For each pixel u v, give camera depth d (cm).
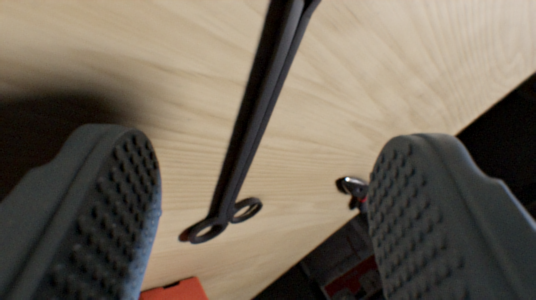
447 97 19.8
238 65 8.6
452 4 11.8
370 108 15.2
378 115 16.4
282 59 8.8
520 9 15.3
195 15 6.9
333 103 13.0
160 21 6.6
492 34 15.8
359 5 9.3
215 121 10.0
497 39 16.7
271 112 10.5
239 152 11.7
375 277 85.7
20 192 5.1
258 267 29.8
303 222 25.5
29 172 5.4
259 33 8.2
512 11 15.0
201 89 8.6
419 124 21.2
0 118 6.4
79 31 5.9
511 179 137.5
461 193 5.3
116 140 6.1
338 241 114.5
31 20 5.4
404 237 6.7
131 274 6.9
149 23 6.5
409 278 6.4
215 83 8.7
